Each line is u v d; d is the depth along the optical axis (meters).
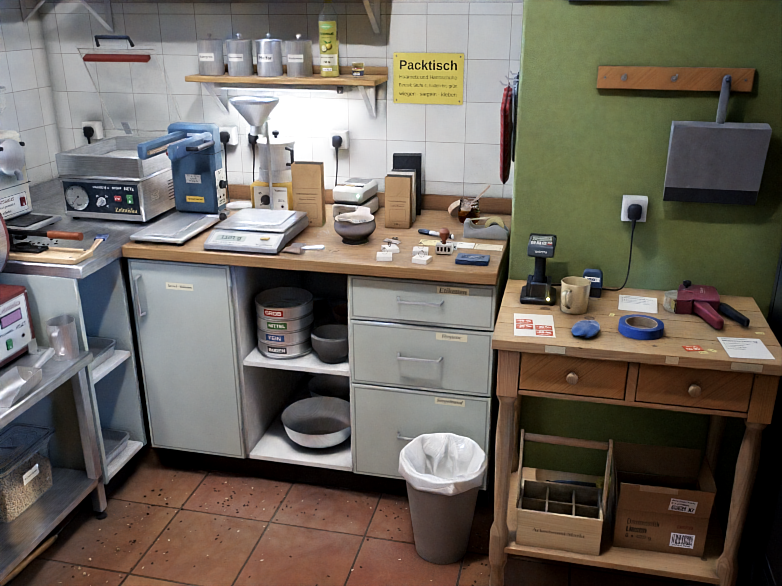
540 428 2.538
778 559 1.937
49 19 3.056
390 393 2.527
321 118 2.950
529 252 2.124
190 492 2.767
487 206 2.910
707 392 1.898
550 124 2.190
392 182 2.670
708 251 2.216
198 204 2.786
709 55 2.037
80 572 2.381
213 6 2.891
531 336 1.971
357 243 2.541
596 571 2.386
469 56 2.749
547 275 2.349
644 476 2.312
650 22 2.041
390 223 2.724
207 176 2.739
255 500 2.723
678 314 2.109
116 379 2.772
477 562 2.421
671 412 2.416
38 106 3.092
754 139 2.022
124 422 2.834
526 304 2.179
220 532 2.559
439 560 2.405
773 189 2.119
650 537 2.170
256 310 2.639
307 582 2.339
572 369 1.956
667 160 2.122
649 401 1.940
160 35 2.977
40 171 3.134
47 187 3.159
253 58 2.927
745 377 1.863
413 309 2.402
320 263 2.395
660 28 2.041
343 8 2.788
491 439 2.591
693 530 2.136
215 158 2.726
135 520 2.618
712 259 2.222
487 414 2.474
